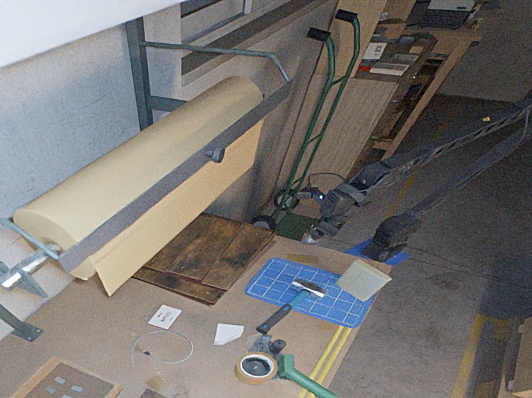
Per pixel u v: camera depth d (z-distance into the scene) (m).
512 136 0.736
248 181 1.801
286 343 0.811
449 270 1.919
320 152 1.967
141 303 0.911
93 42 0.611
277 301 0.885
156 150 0.443
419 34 1.895
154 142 0.446
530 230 2.074
